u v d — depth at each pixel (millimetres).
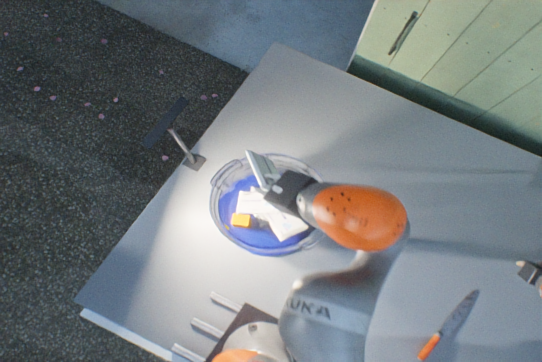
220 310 1462
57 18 2602
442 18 1304
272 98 1616
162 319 1455
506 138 1777
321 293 663
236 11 2623
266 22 2610
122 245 1503
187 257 1496
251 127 1592
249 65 2554
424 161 1571
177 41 2581
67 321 2259
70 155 2437
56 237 2344
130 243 1504
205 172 1557
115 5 2623
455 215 1532
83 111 2489
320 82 1630
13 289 2290
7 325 2254
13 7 2612
